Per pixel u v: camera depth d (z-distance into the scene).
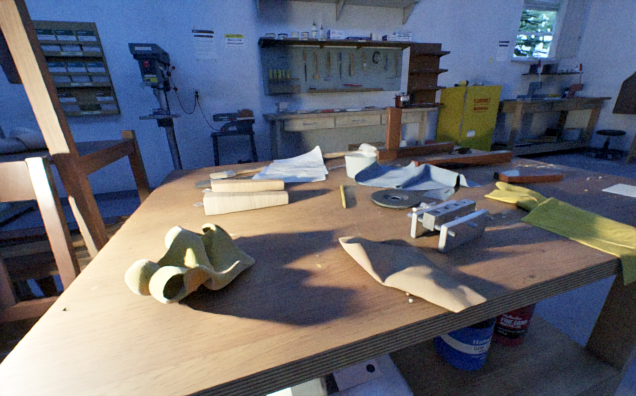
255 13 2.860
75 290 0.383
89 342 0.297
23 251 0.781
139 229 0.566
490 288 0.357
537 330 0.924
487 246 0.455
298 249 0.468
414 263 0.398
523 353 0.845
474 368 0.795
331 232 0.523
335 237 0.504
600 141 4.347
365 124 2.982
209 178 0.935
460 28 3.652
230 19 2.808
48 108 0.563
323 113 2.734
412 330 0.312
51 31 2.373
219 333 0.302
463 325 0.341
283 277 0.395
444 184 0.771
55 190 0.564
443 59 3.724
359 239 0.455
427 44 3.557
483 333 0.746
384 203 0.628
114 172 2.932
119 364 0.270
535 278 0.373
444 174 0.785
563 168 0.898
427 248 0.456
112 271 0.424
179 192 0.797
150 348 0.287
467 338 0.759
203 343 0.291
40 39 2.381
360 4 3.122
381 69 3.472
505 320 0.846
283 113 2.623
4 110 2.493
